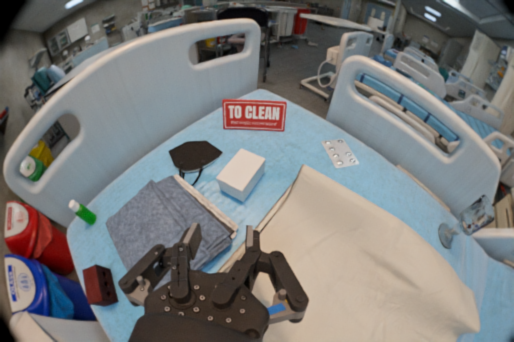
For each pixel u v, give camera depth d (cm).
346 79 46.4
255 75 66.8
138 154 48.1
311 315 24.6
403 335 19.9
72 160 29.7
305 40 363.2
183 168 41.3
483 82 131.7
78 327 14.5
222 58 51.8
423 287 20.7
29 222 42.6
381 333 21.1
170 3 389.1
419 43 551.7
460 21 140.9
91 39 272.6
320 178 33.1
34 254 39.8
